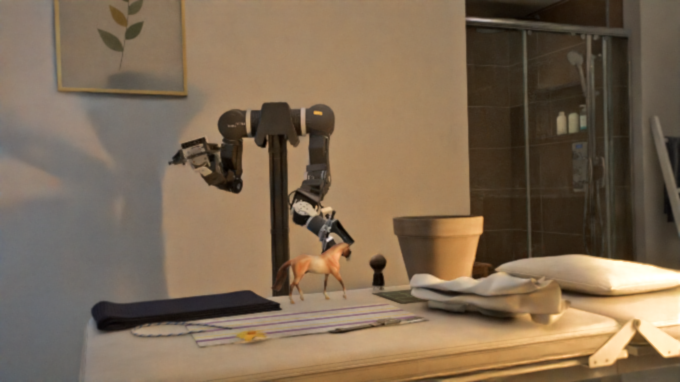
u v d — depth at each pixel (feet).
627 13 11.961
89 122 8.196
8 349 7.840
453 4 10.229
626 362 4.752
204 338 4.119
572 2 12.847
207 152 6.293
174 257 8.572
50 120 8.030
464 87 10.294
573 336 4.339
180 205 8.607
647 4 11.746
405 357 3.881
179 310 4.816
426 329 4.274
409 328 4.302
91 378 3.465
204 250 8.721
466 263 5.371
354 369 3.747
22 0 7.932
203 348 3.899
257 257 8.996
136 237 8.395
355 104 9.579
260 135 6.962
